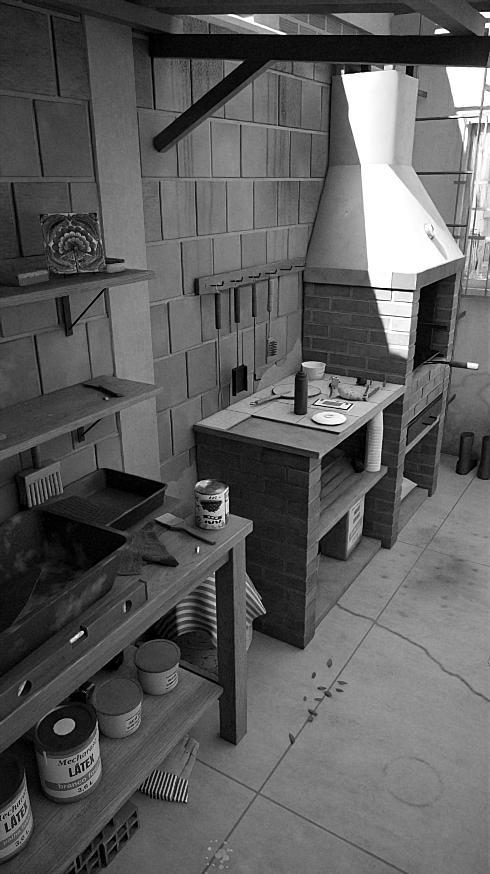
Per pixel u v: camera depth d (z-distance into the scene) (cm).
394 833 188.7
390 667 253.1
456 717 229.4
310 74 278.8
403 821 192.2
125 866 180.3
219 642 205.6
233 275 254.0
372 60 162.6
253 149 253.2
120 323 207.8
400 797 199.7
